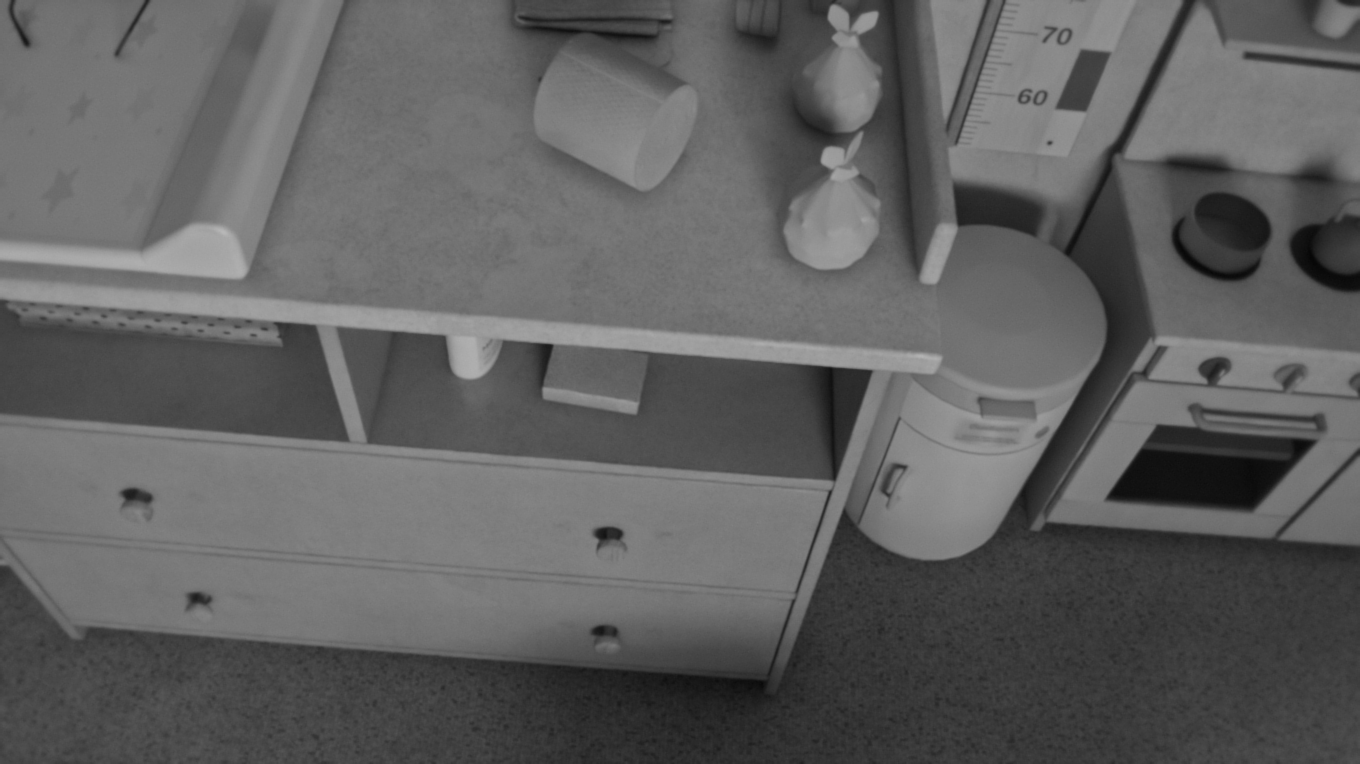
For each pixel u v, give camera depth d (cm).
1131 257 155.1
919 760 165.1
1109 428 160.4
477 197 98.2
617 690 168.0
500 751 161.8
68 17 104.5
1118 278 159.0
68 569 147.6
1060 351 149.4
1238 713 172.1
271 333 124.2
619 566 138.7
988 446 156.0
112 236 90.3
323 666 166.9
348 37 108.6
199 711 161.9
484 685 167.1
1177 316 145.3
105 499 132.1
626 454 121.3
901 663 173.3
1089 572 184.0
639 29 110.7
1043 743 167.7
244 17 105.0
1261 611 182.1
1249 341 143.8
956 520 172.3
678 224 98.0
